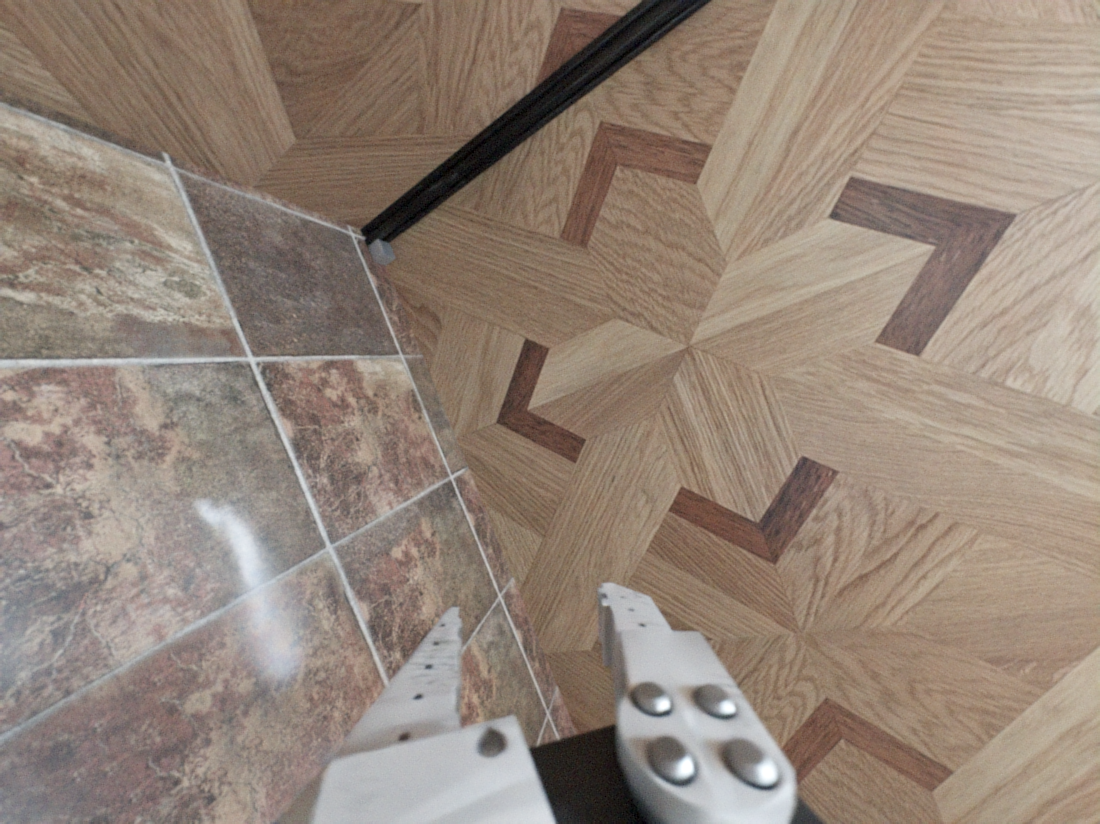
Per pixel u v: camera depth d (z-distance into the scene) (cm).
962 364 24.2
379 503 28.4
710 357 29.6
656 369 31.3
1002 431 24.1
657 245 29.7
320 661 21.1
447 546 33.2
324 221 33.8
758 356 28.4
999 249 22.7
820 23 24.0
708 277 28.8
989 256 22.9
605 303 32.0
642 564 34.7
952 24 21.9
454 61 24.8
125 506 16.4
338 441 27.1
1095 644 24.1
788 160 25.8
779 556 30.2
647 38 27.0
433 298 38.2
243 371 22.9
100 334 17.6
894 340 25.3
